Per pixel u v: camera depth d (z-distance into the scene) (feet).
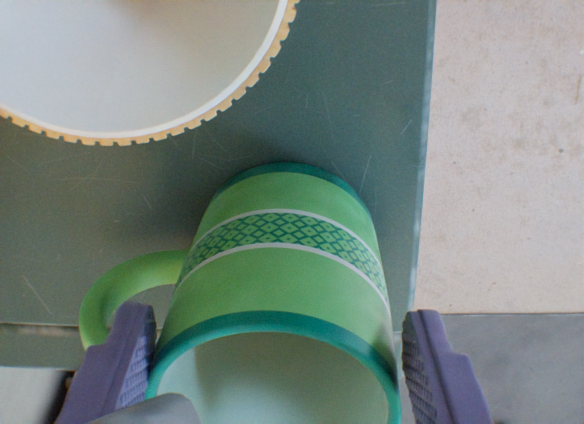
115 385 0.712
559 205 3.521
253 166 1.101
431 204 3.550
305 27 0.981
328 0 0.959
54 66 0.714
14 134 1.087
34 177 1.127
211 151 1.090
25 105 0.661
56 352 1.333
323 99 1.038
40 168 1.118
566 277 3.758
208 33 0.751
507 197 3.510
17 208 1.161
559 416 4.315
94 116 0.678
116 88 0.714
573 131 3.301
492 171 3.436
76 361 1.343
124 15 0.820
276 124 1.062
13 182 1.134
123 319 0.830
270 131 1.068
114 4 0.831
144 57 0.756
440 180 3.476
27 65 0.694
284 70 1.016
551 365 4.081
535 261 3.709
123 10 0.827
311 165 1.096
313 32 0.984
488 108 3.262
